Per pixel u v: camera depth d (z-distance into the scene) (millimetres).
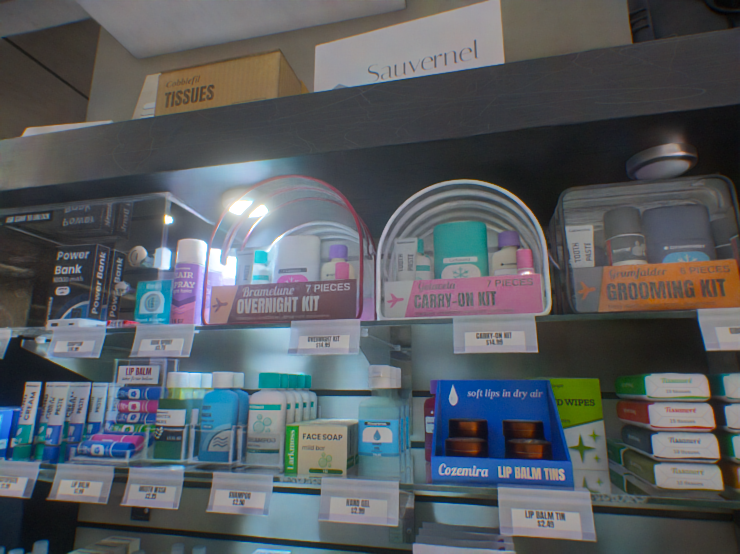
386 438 464
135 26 992
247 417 548
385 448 462
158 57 1075
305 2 927
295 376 566
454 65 686
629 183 461
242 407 540
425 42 712
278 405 503
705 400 410
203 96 674
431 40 709
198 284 569
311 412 595
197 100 675
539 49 851
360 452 468
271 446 492
